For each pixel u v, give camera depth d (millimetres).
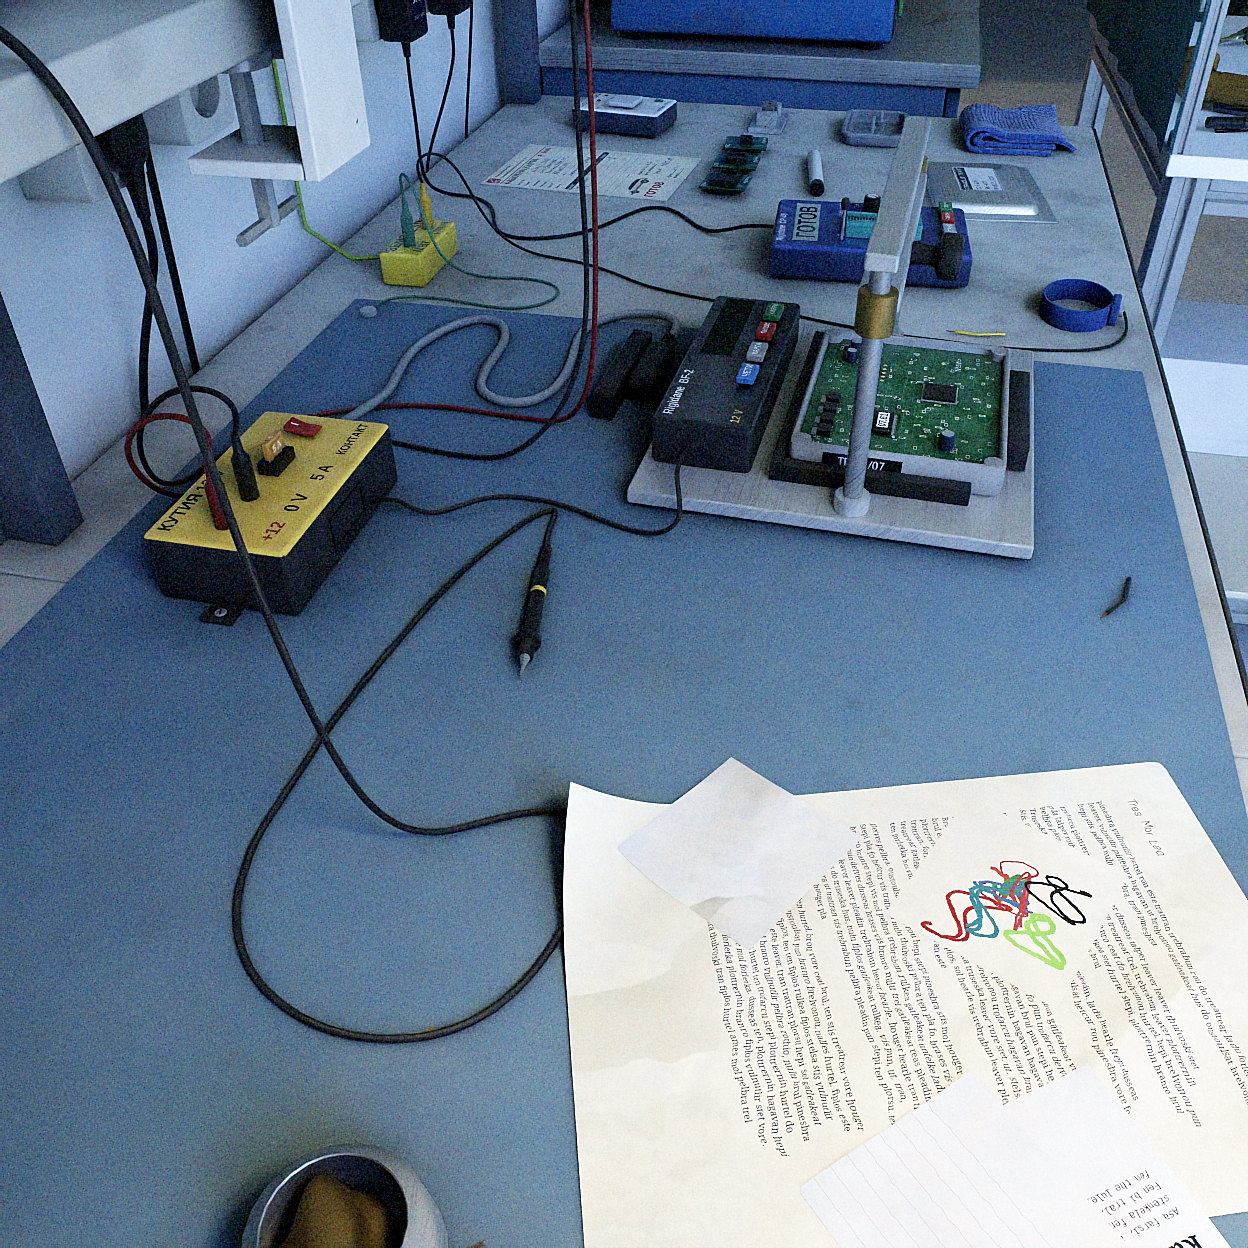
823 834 522
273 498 666
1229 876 500
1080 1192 393
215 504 630
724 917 487
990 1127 412
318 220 1093
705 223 1134
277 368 899
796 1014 451
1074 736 570
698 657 621
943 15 1700
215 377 889
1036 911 487
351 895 500
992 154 1300
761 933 480
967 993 457
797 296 994
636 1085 429
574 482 759
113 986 465
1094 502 734
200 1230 389
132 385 855
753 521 721
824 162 1281
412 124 1266
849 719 582
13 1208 395
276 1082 432
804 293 999
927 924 483
